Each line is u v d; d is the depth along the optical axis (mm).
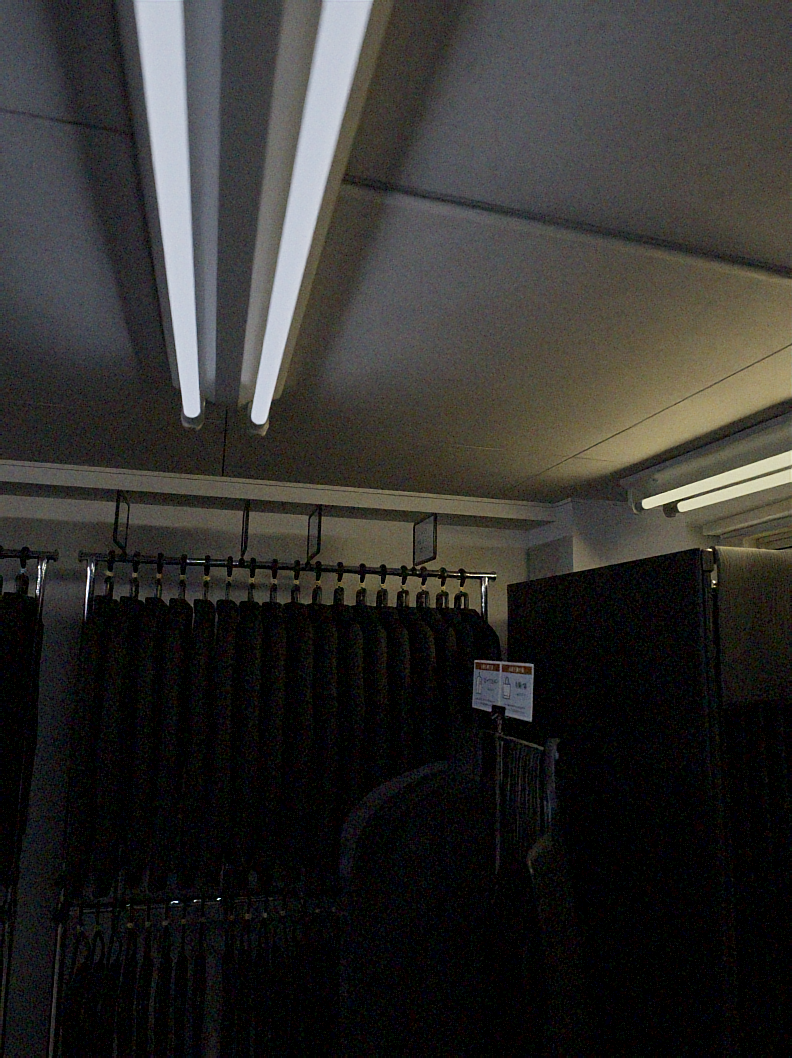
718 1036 1234
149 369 1333
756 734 1381
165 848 1658
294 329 1098
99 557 1973
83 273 983
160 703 1789
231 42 530
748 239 870
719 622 1360
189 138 652
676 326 1113
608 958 1579
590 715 1736
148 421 1652
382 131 700
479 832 1394
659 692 1475
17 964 2035
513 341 1183
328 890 2006
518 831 1188
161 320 1127
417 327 1138
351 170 759
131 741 1936
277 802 1730
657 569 1507
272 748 1738
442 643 1966
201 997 1795
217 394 1304
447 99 656
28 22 575
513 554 2697
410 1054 1312
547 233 851
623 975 1514
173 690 1708
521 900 1073
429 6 558
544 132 696
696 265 913
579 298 1031
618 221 841
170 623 1783
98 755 1631
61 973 1786
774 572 1417
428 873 1372
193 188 724
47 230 878
